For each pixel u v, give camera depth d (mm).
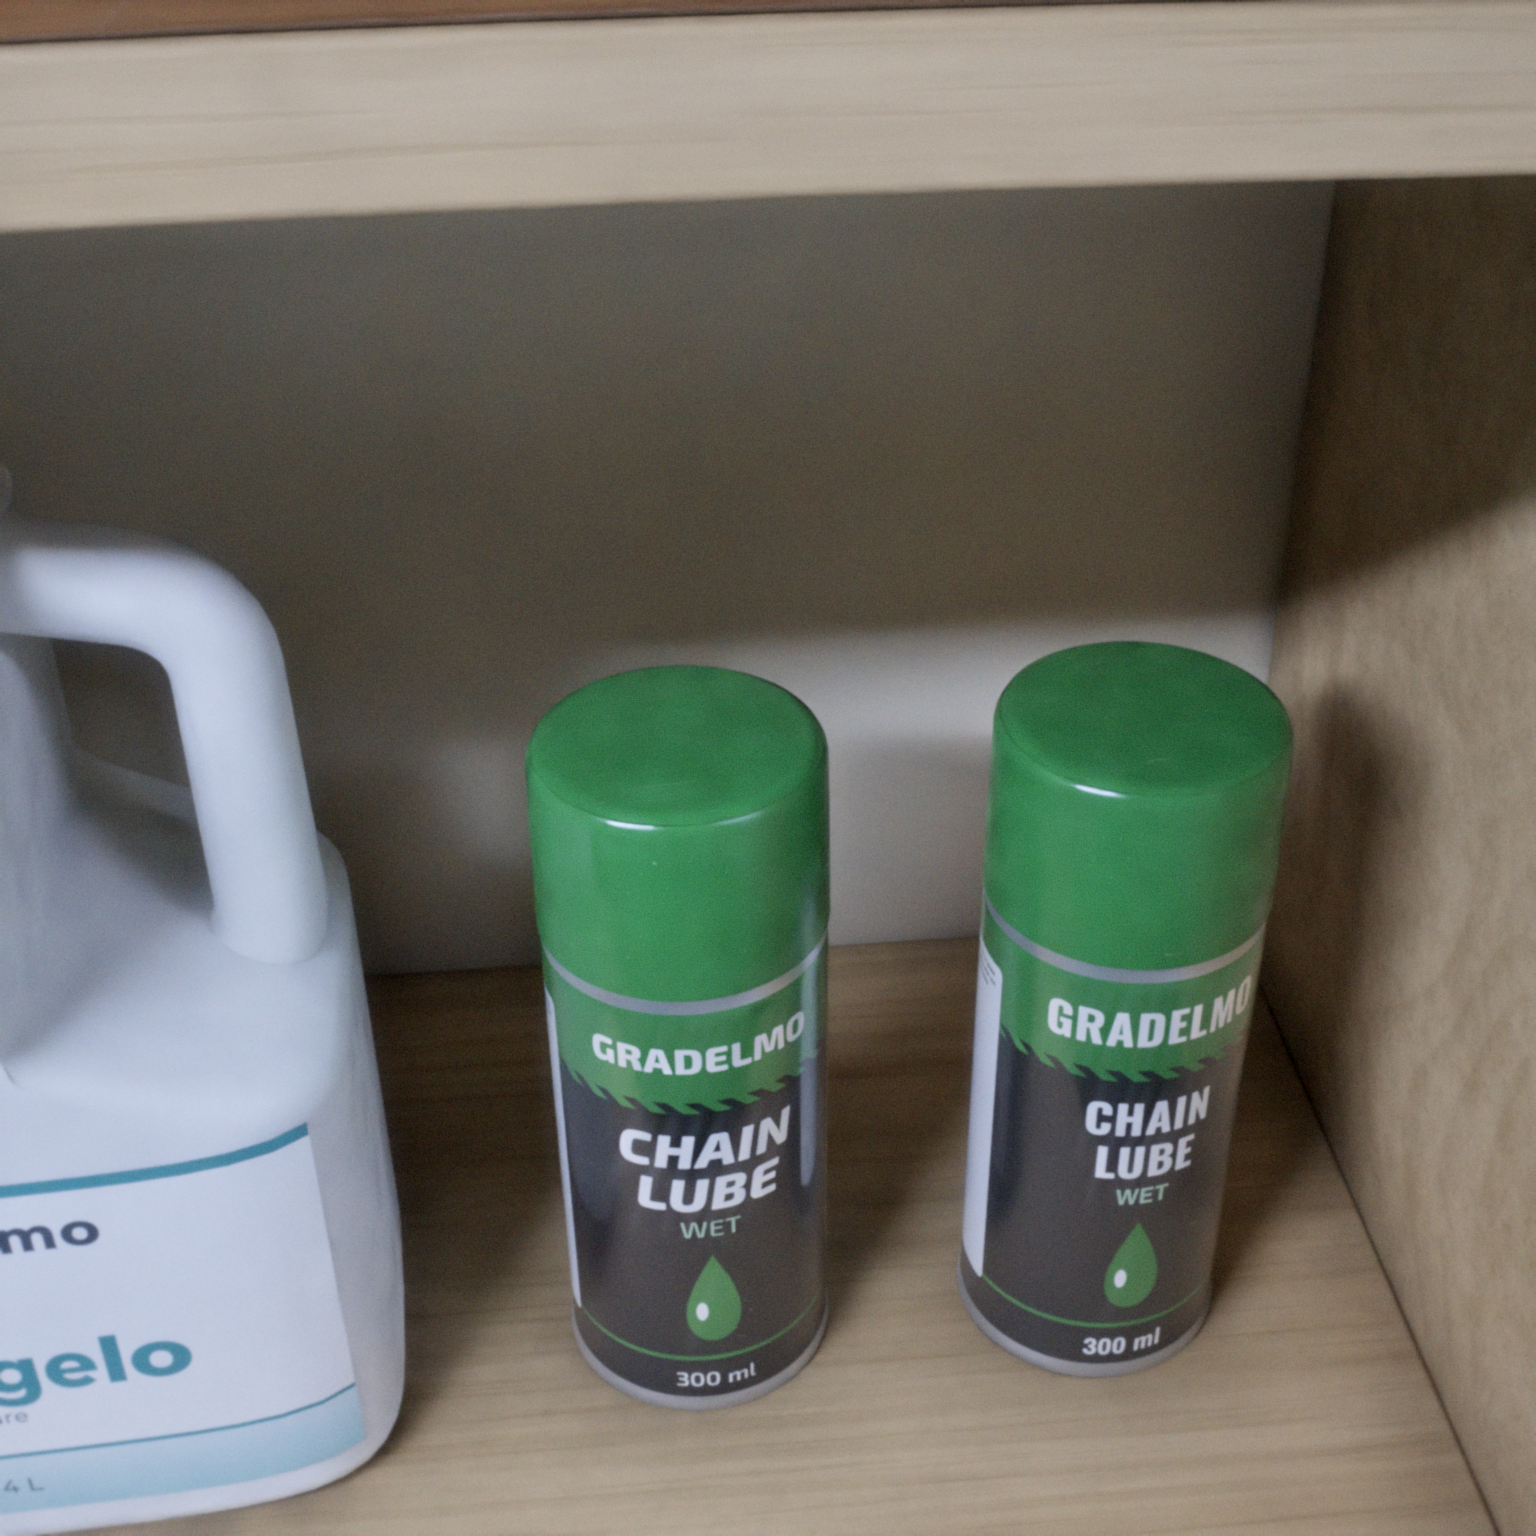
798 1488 493
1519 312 435
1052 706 450
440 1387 519
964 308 555
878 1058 619
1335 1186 574
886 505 585
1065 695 454
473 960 660
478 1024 633
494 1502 491
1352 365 535
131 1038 423
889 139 224
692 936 431
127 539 408
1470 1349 494
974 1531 483
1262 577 609
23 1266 430
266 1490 482
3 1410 452
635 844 419
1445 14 222
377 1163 491
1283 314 564
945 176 227
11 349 536
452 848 635
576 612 594
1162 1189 487
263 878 444
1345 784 560
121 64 212
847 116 222
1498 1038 469
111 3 209
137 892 461
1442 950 499
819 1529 484
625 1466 499
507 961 661
